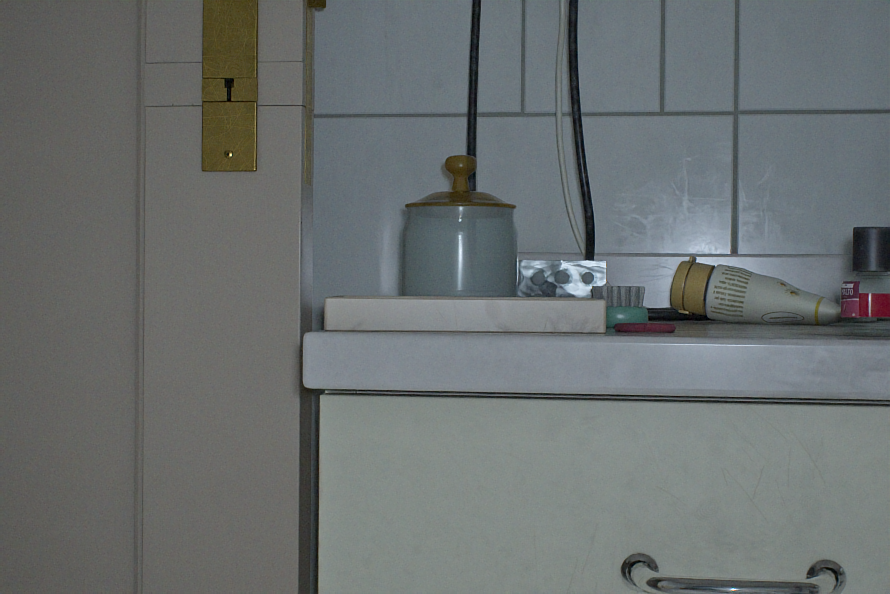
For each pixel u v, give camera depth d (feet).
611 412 2.820
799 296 3.495
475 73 3.968
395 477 2.880
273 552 3.767
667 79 4.179
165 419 3.799
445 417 2.865
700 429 2.797
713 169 4.164
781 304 3.501
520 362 2.728
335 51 4.313
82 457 3.875
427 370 2.753
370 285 4.305
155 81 3.794
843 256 4.066
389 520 2.882
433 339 2.751
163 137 3.793
